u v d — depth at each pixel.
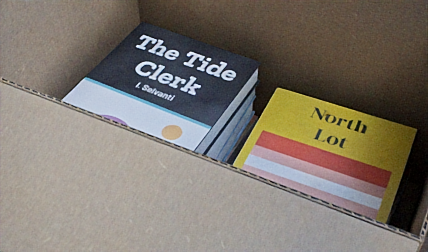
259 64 0.711
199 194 0.402
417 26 0.628
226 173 0.407
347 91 0.729
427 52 0.643
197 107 0.664
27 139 0.440
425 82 0.670
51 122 0.444
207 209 0.397
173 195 0.404
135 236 0.395
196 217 0.395
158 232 0.394
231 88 0.684
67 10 0.659
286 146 0.665
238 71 0.703
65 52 0.682
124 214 0.403
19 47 0.608
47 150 0.434
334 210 0.385
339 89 0.733
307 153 0.658
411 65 0.663
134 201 0.406
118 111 0.660
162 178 0.411
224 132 0.691
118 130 0.433
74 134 0.437
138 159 0.420
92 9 0.702
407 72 0.672
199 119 0.651
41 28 0.629
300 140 0.670
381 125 0.685
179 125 0.646
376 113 0.732
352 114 0.697
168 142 0.425
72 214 0.408
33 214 0.412
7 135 0.444
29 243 0.403
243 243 0.383
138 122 0.649
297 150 0.661
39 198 0.417
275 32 0.719
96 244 0.396
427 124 0.707
